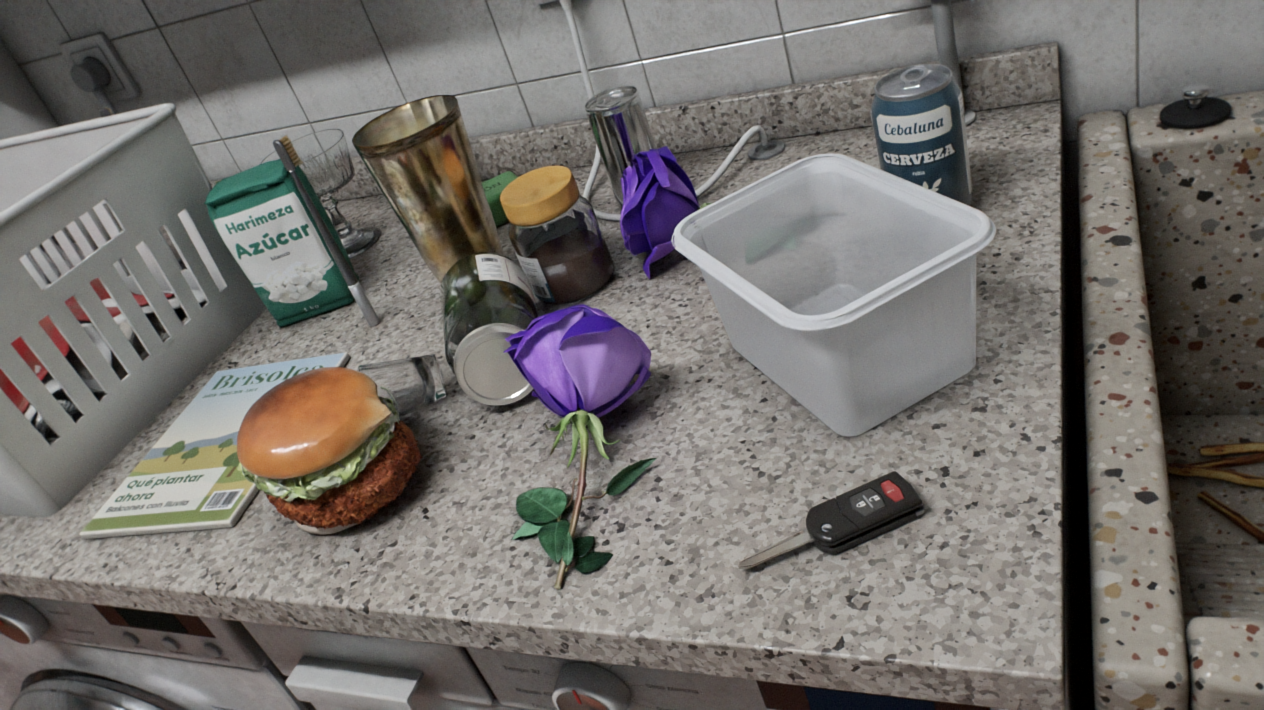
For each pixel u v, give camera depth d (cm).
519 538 60.8
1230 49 80.4
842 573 50.9
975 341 62.8
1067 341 75.9
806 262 76.9
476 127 110.4
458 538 62.6
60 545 76.5
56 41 123.4
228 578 66.5
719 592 52.4
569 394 63.0
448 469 69.0
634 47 97.8
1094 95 86.3
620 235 90.7
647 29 96.2
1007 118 86.2
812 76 93.7
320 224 85.1
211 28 114.0
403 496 68.0
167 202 90.5
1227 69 81.5
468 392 70.8
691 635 50.6
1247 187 79.6
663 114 99.8
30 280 78.5
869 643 47.0
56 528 78.8
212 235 95.4
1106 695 45.5
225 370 91.3
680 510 58.4
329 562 64.6
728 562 53.9
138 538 73.9
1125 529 50.2
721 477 59.7
